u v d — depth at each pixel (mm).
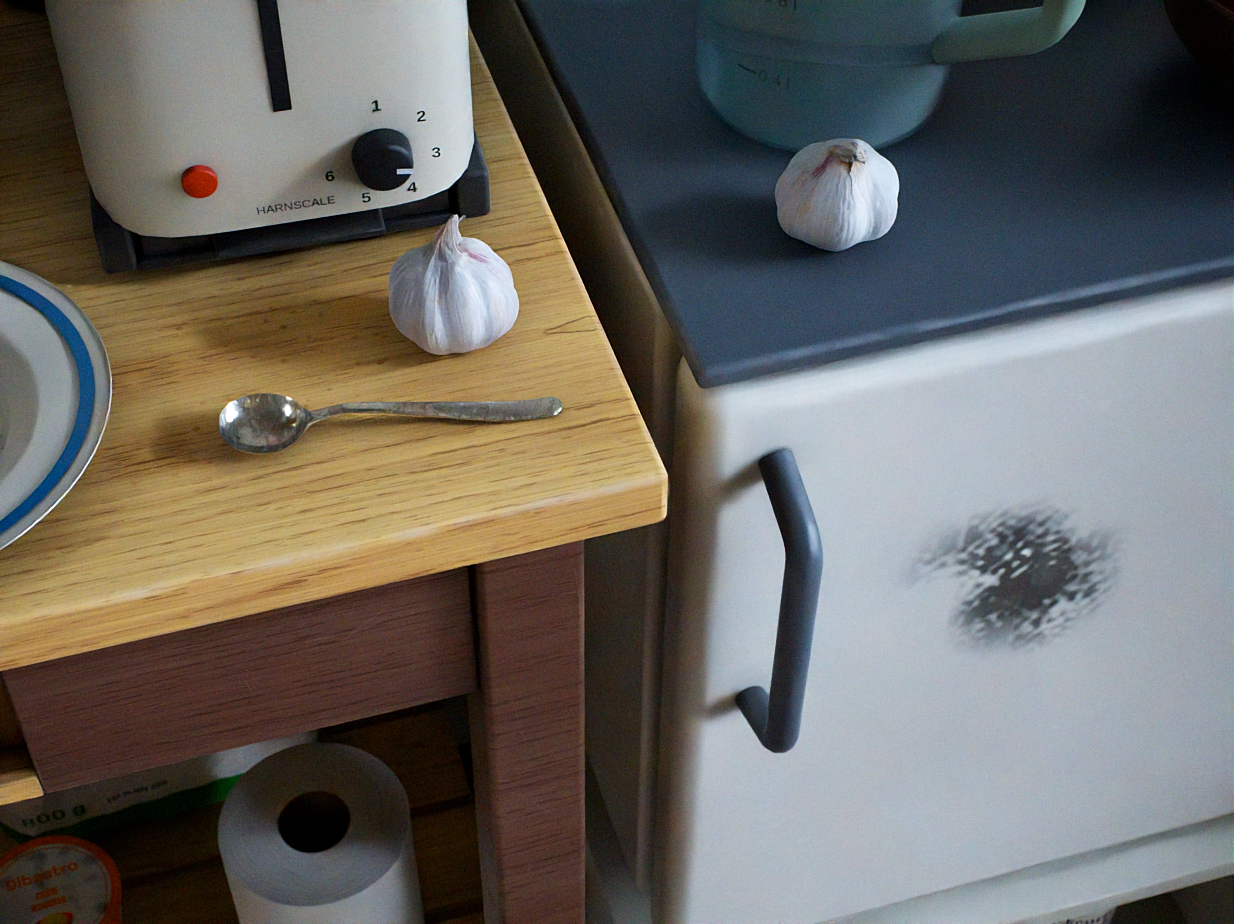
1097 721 1076
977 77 908
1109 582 975
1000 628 976
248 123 748
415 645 819
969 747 1057
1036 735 1068
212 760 1346
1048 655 1010
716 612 898
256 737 834
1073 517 924
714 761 992
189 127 744
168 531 721
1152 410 880
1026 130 883
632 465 742
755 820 1048
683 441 832
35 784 815
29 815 1317
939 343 818
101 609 702
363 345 785
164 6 703
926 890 1168
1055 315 828
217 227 782
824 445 831
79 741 802
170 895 1357
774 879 1103
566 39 928
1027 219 842
